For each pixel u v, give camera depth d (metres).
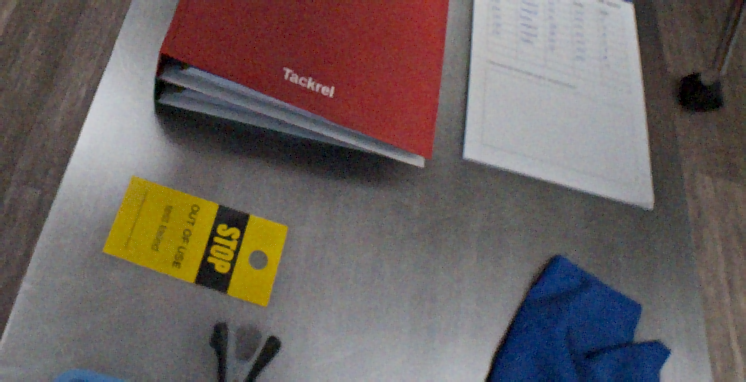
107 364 0.495
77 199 0.573
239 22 0.584
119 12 0.928
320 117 0.578
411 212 0.583
